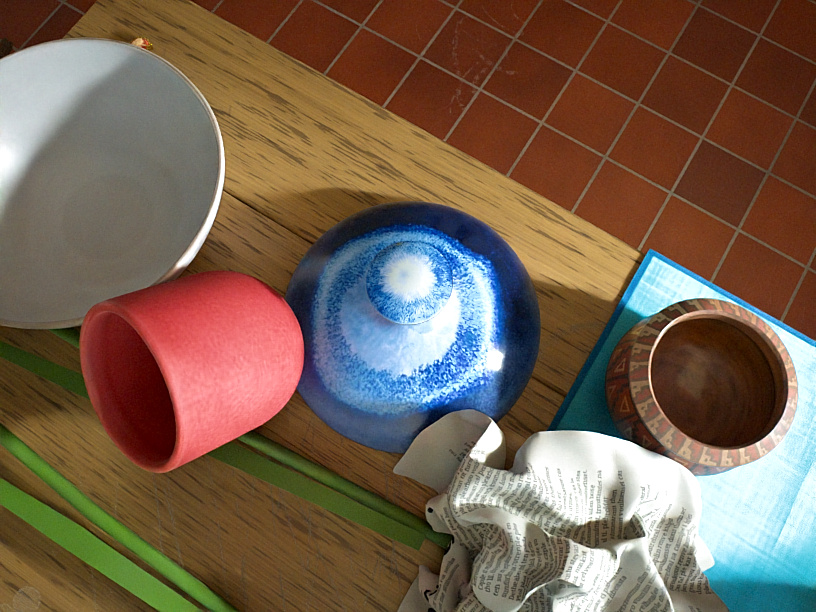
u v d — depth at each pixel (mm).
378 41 1502
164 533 350
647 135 1439
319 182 405
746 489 355
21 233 383
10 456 360
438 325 332
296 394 370
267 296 317
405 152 411
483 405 342
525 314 355
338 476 349
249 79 425
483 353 338
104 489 356
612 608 282
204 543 348
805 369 373
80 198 394
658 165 1420
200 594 329
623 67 1486
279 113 418
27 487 356
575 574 268
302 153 411
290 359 316
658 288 386
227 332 292
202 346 282
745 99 1465
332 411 345
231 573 344
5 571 344
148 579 331
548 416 367
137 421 327
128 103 389
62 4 1530
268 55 430
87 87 383
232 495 355
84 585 343
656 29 1514
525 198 403
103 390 322
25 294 359
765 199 1399
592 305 385
